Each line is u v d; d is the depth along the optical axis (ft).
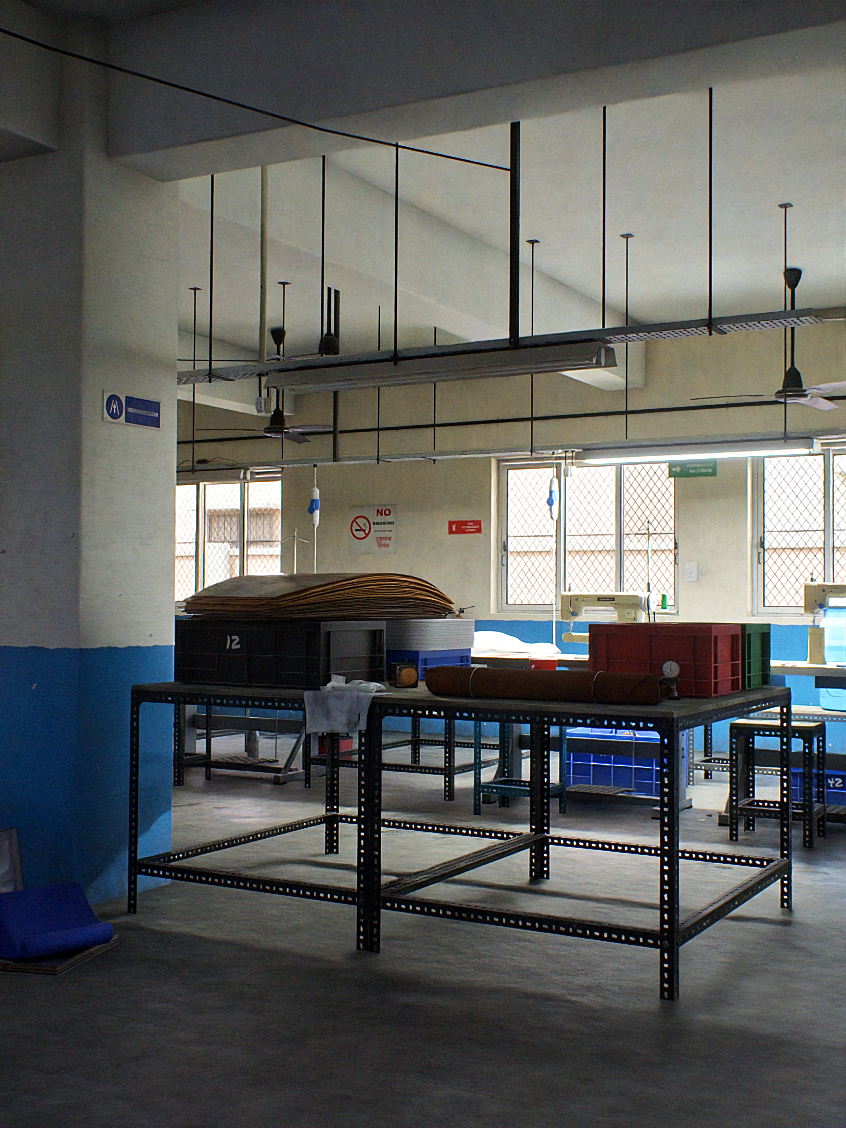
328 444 36.090
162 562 15.956
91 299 14.955
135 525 15.552
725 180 20.658
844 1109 9.073
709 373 30.861
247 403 34.809
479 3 13.077
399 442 34.975
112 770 15.182
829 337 29.526
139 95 15.022
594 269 26.242
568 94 13.146
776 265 25.849
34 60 14.794
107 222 15.190
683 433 31.129
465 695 13.122
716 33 11.970
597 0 12.506
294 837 19.194
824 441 29.693
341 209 20.184
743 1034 10.617
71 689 14.762
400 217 21.713
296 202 19.155
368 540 35.353
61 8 14.807
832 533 29.905
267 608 13.838
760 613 30.494
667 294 28.340
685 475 31.065
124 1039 10.393
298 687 14.042
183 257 25.544
